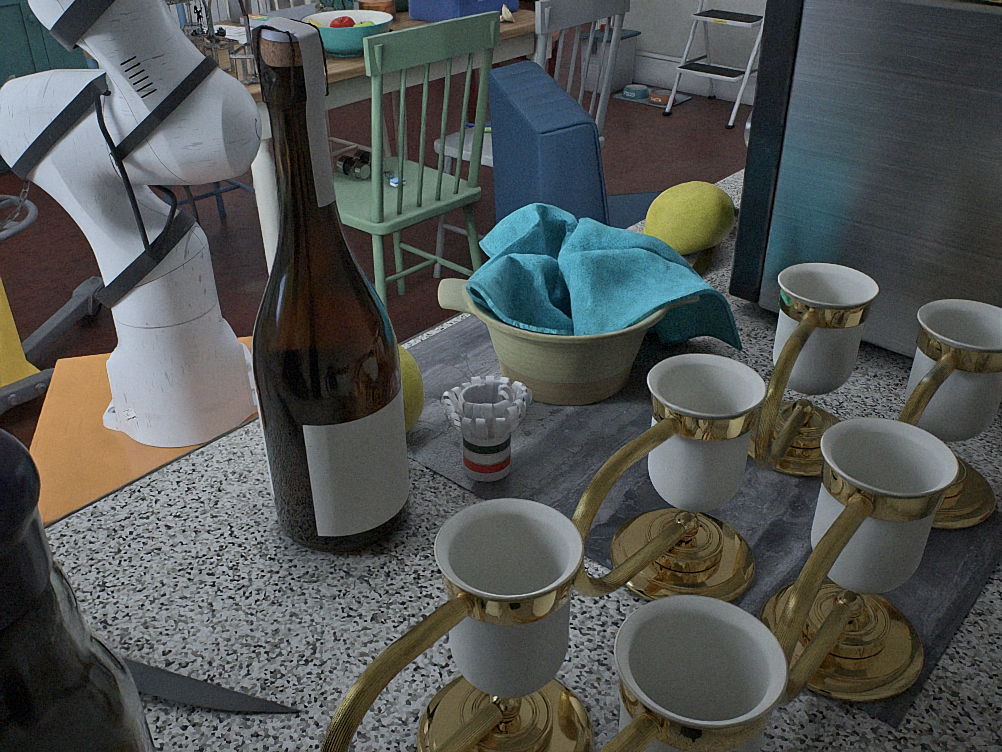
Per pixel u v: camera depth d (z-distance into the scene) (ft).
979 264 2.324
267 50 1.519
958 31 2.145
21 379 7.710
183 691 1.639
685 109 15.486
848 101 2.381
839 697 1.621
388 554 1.960
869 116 2.361
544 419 2.376
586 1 8.138
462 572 1.454
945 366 1.821
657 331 2.651
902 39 2.234
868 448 1.634
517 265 2.454
